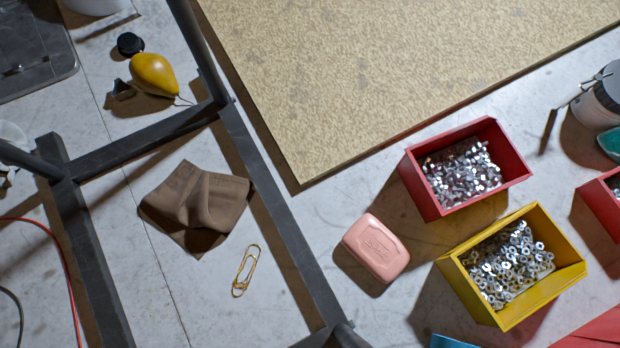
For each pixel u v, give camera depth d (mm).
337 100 597
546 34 633
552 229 515
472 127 538
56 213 560
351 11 650
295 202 564
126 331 497
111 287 515
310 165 563
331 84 606
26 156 482
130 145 572
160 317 515
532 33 634
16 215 559
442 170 570
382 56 622
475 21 642
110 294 505
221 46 650
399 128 581
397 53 623
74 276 532
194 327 511
